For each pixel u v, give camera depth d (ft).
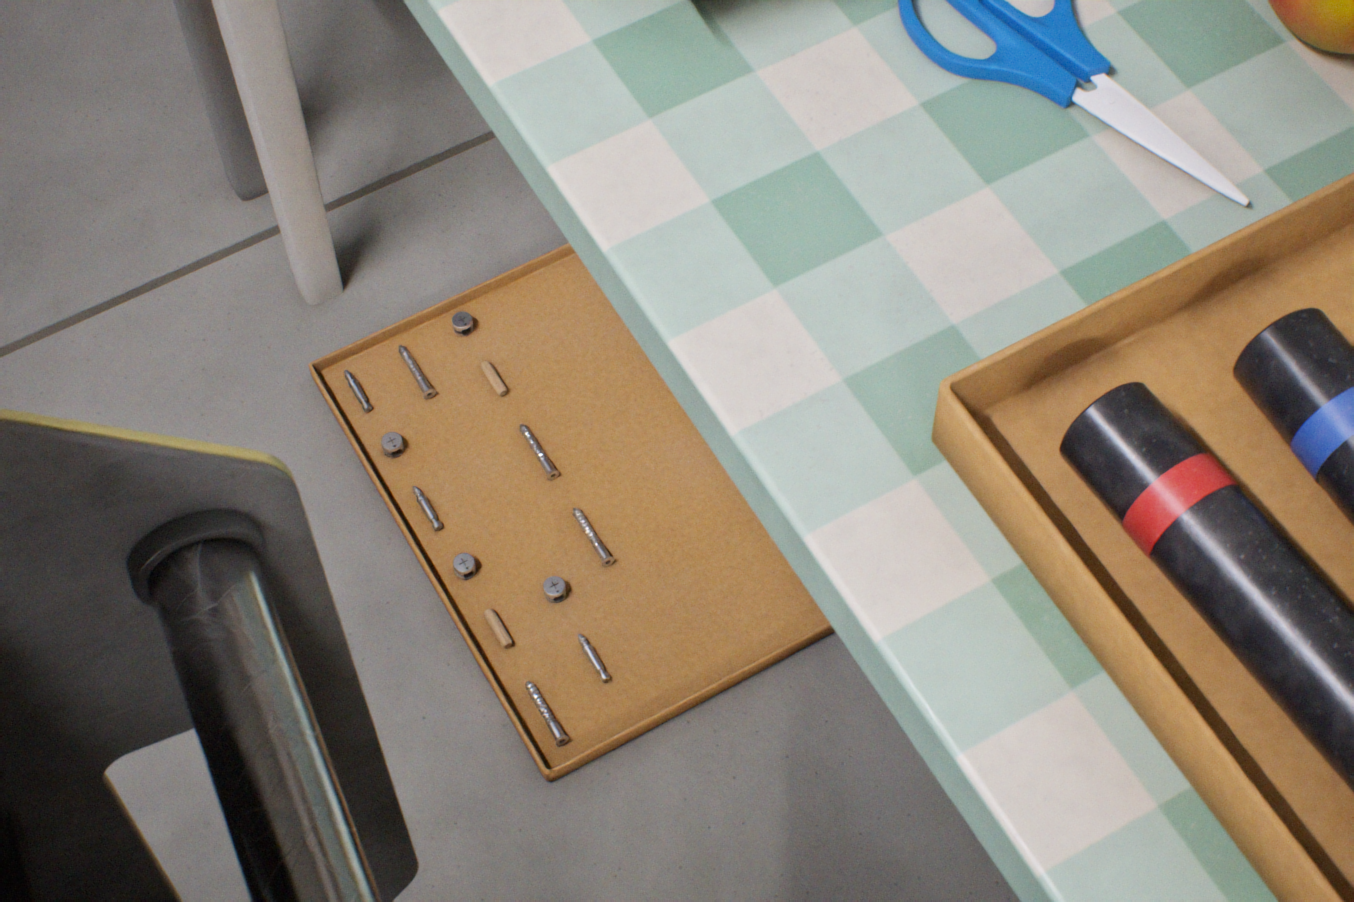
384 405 5.131
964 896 4.469
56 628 1.779
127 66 5.730
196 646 1.675
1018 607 2.031
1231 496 1.961
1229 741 1.944
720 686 4.694
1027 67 2.353
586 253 2.329
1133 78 2.371
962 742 1.960
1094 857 1.900
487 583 4.872
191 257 5.390
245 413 5.140
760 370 2.179
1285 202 2.276
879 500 2.096
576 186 2.310
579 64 2.401
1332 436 2.006
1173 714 1.893
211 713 1.649
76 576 1.730
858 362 2.182
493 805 4.600
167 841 4.575
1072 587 1.970
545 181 2.350
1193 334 2.178
